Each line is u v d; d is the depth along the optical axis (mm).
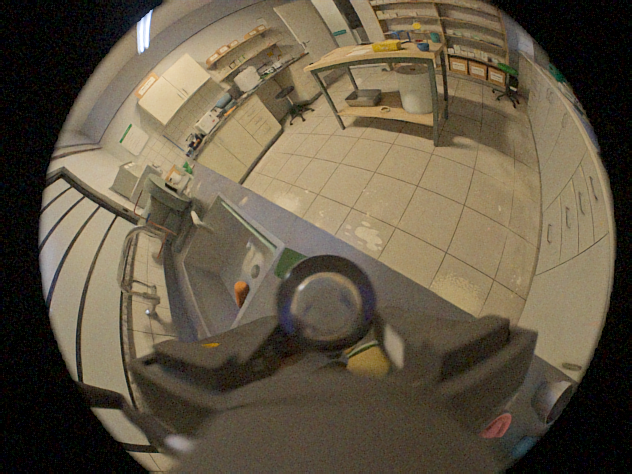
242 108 1766
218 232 792
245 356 55
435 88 762
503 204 866
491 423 85
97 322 167
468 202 1012
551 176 451
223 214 775
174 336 416
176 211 763
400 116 1253
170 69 810
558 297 261
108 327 208
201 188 898
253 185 2233
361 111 1492
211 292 663
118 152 961
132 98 709
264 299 389
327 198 1570
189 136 1626
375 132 1626
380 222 1275
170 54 708
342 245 351
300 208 1671
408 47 633
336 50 1129
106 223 484
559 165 322
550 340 204
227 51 1228
